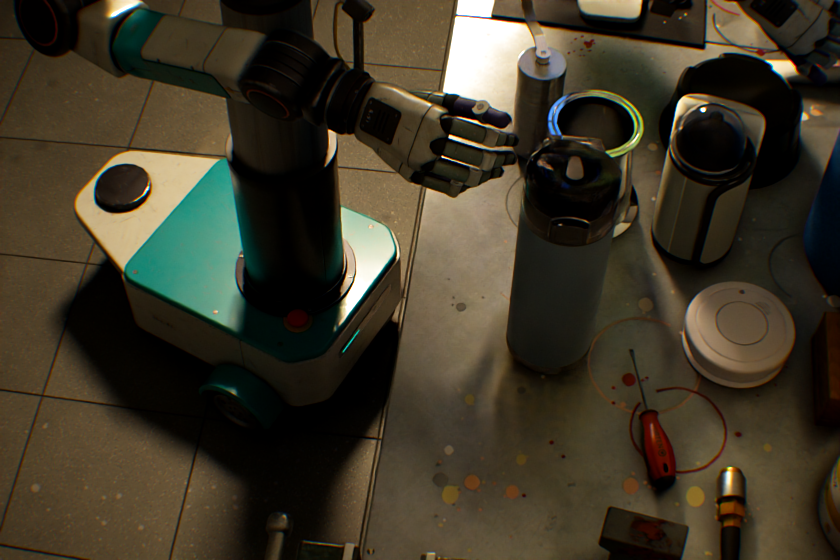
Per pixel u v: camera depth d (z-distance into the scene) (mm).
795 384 1216
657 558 1028
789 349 1202
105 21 1343
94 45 1365
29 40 1410
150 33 1329
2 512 2108
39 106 2674
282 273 2023
